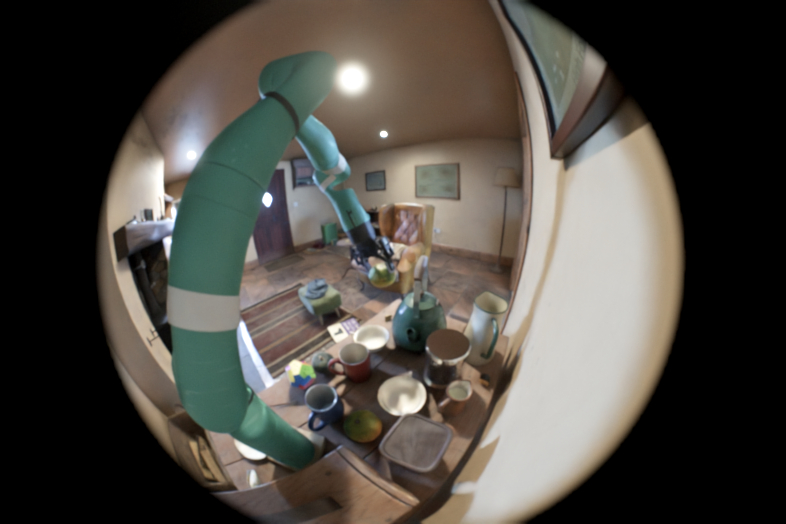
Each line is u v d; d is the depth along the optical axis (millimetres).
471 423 275
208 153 80
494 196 2589
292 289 2376
